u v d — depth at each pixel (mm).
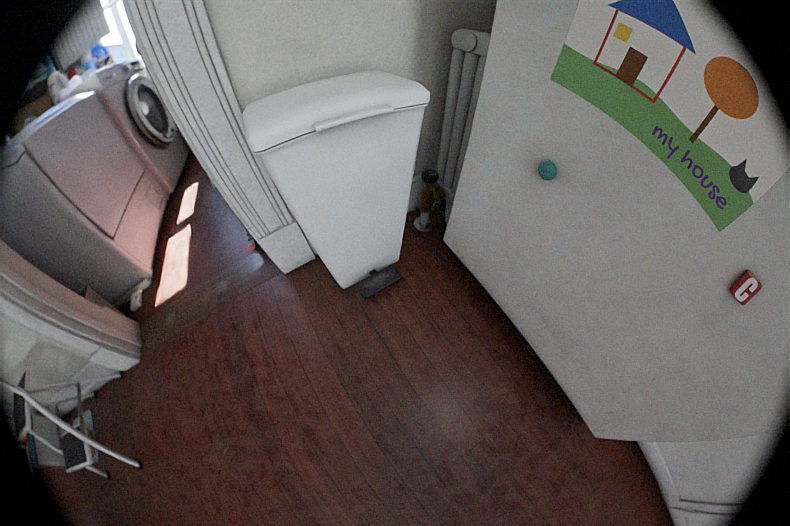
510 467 456
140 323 622
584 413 400
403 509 408
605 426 340
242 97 303
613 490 350
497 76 252
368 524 382
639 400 247
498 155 347
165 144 883
